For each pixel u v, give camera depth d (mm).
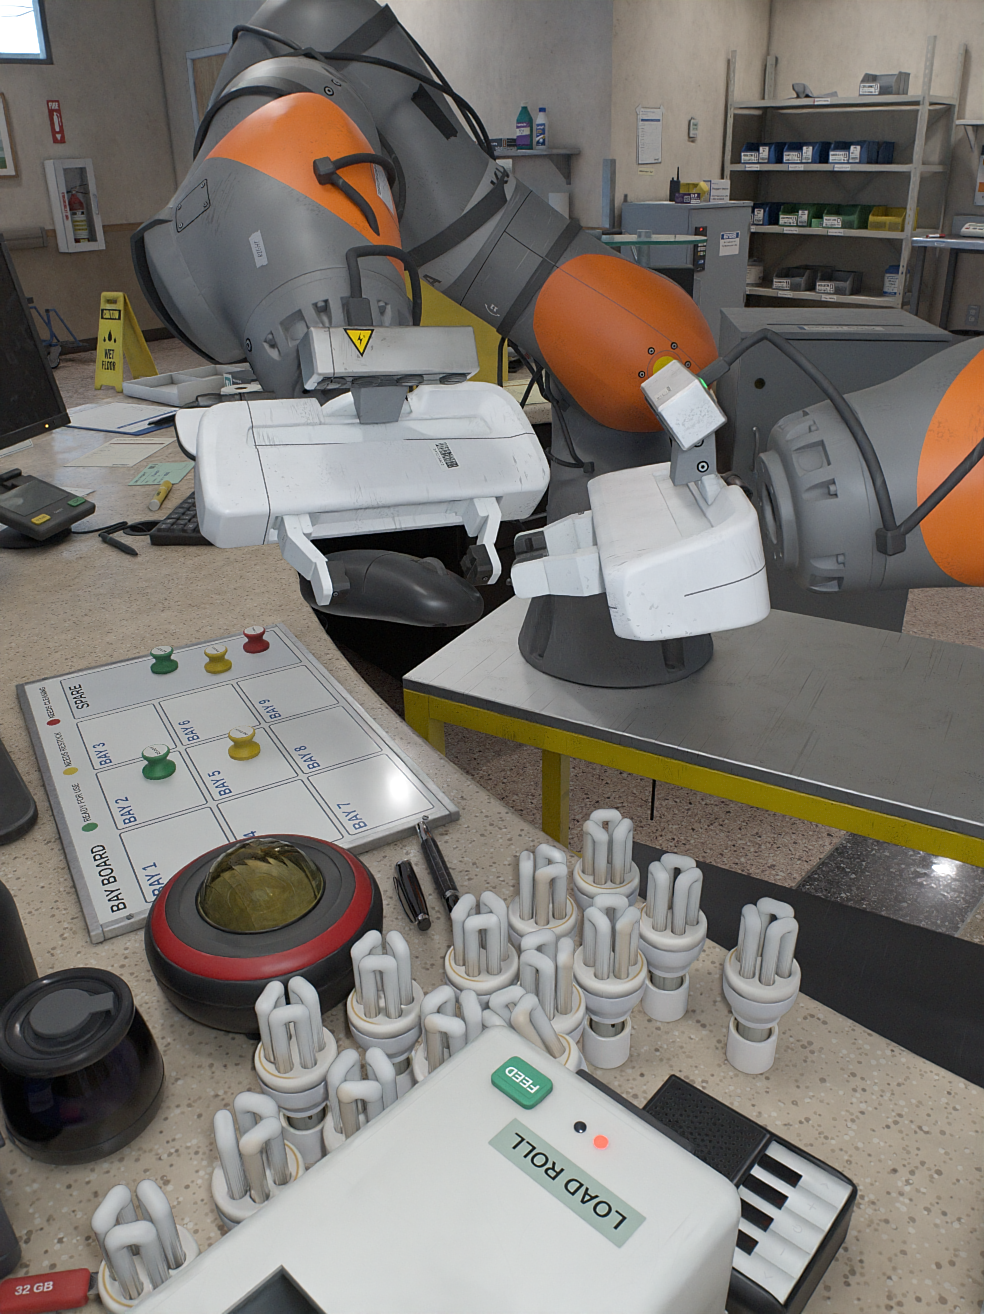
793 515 495
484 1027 508
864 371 2321
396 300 579
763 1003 560
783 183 6292
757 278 6230
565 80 5320
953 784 958
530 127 5444
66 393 6443
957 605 3094
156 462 1893
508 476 572
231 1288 318
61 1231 509
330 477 532
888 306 6108
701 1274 336
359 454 545
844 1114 568
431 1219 340
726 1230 342
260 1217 342
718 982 665
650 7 5179
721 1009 644
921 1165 535
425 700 1181
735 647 1238
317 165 566
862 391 501
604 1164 358
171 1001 615
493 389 590
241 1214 442
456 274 978
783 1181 485
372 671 2763
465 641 1268
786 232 5900
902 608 2573
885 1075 591
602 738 1074
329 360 492
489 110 5732
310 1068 515
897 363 2306
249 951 593
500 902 570
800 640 1253
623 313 963
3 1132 564
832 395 478
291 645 1128
